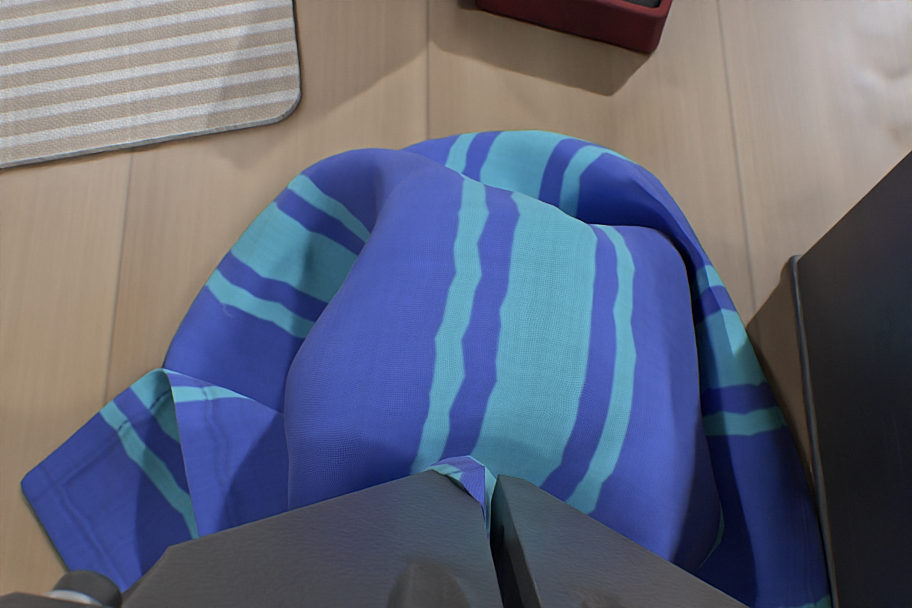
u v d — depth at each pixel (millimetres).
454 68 252
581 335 162
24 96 254
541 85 249
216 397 204
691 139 241
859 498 187
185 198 244
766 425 194
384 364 158
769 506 191
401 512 97
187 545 76
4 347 234
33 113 252
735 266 229
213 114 249
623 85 248
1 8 264
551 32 254
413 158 190
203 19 259
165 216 243
